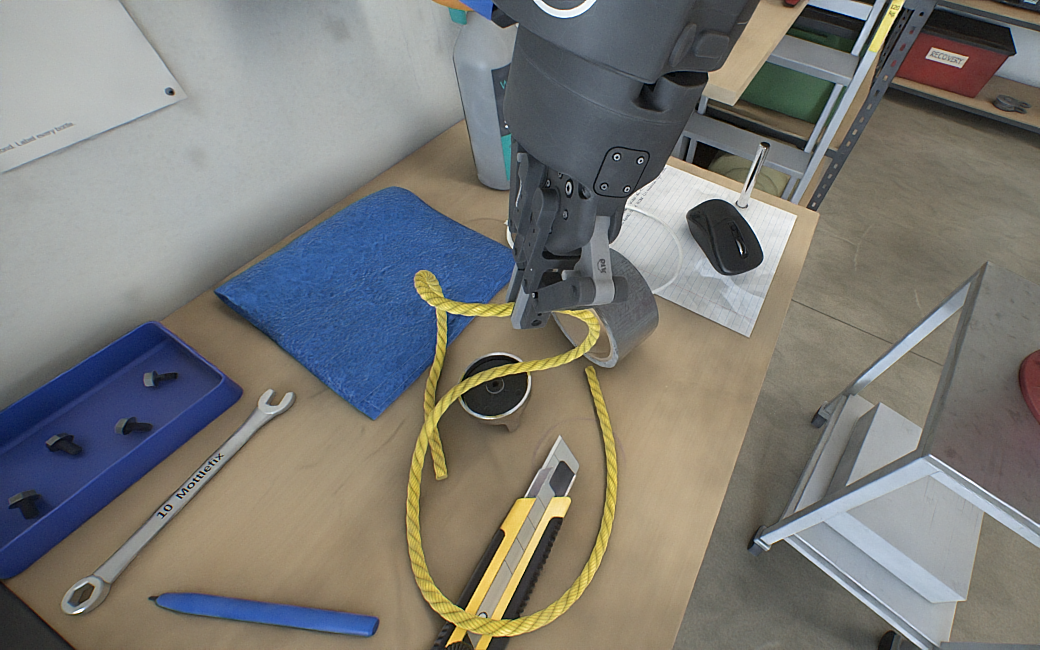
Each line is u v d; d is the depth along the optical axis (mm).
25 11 256
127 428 317
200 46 334
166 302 385
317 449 331
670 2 105
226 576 280
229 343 377
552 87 149
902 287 1745
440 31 524
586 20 107
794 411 1370
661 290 457
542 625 267
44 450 312
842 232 1915
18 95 266
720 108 1371
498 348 398
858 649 1016
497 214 504
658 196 549
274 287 390
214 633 263
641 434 362
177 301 392
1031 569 1156
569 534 313
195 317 389
